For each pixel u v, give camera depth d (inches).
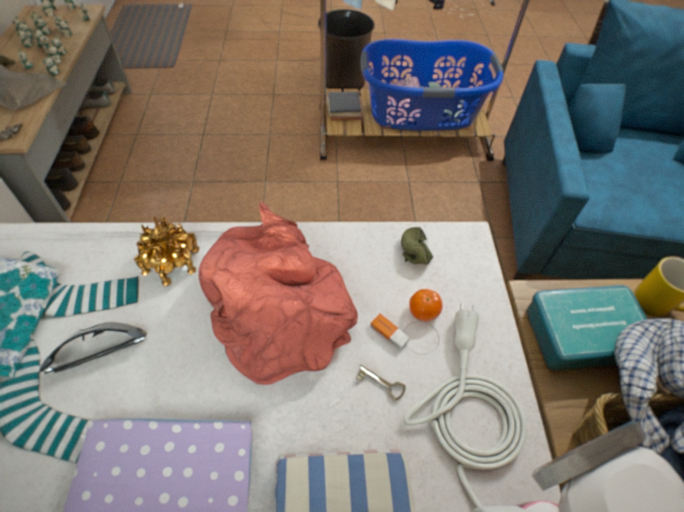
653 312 35.09
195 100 96.82
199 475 22.16
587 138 64.35
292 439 24.57
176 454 22.67
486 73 83.88
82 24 78.84
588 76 66.00
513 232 72.73
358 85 98.68
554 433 30.10
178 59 105.54
